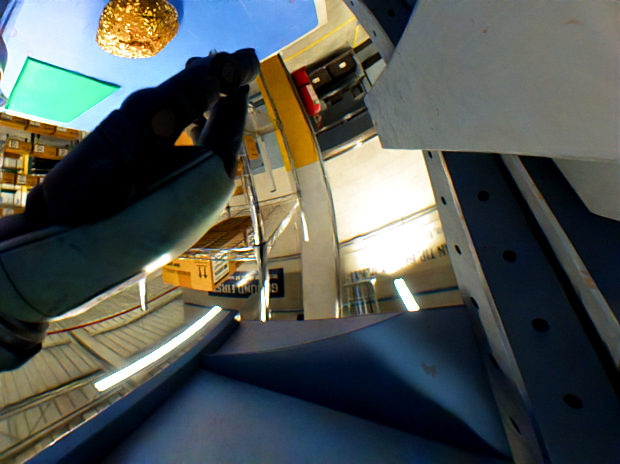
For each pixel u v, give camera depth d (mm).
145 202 60
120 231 52
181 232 57
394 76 99
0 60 111
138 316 2549
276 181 2549
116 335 1849
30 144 2226
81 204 55
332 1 1427
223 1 265
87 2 250
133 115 76
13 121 2217
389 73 108
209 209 63
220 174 69
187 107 82
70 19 270
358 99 1968
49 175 66
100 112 548
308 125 954
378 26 127
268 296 222
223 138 84
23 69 347
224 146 81
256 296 1501
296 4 272
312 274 503
